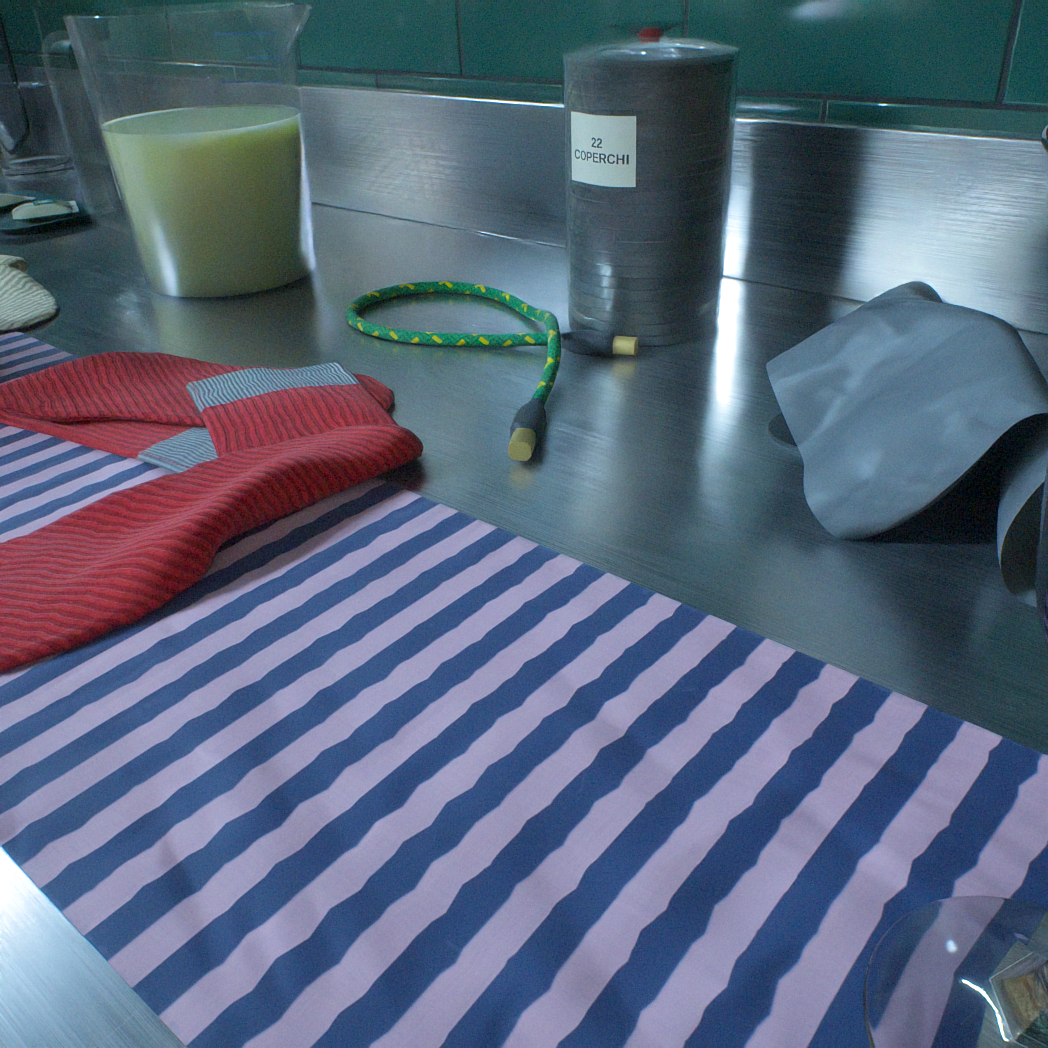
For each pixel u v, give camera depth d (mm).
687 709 283
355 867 238
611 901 228
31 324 610
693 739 273
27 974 218
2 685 305
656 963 213
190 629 326
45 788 266
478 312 604
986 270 537
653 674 297
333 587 345
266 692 297
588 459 425
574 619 323
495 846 242
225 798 260
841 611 323
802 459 417
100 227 842
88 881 238
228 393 472
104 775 269
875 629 314
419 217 809
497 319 591
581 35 672
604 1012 204
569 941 219
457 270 685
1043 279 521
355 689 296
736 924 221
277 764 270
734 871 233
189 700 295
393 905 228
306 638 319
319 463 389
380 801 257
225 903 231
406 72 792
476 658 307
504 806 253
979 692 286
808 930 219
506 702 288
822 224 587
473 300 625
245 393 470
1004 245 526
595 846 242
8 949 224
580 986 209
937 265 553
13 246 797
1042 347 516
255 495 366
